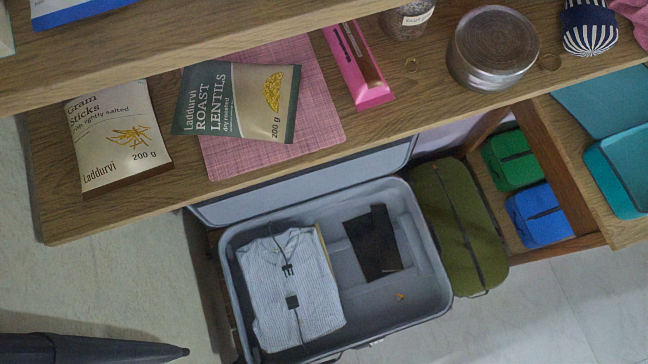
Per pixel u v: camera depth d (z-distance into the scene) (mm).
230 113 557
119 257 776
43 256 555
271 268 1250
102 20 288
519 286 1730
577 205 1182
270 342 1187
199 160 576
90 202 558
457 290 1506
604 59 624
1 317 450
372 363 1643
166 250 1049
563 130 1155
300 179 1098
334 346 1236
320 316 1204
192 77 586
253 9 291
